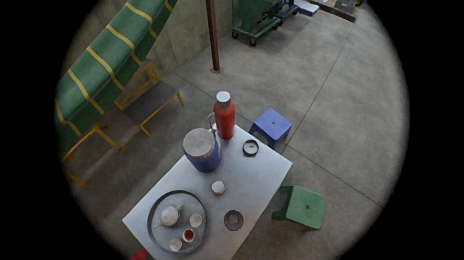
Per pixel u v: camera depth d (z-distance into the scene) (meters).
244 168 0.934
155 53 1.705
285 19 2.871
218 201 0.836
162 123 1.623
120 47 0.885
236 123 1.620
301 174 1.338
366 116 1.663
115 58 0.868
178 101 1.780
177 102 1.772
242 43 2.395
